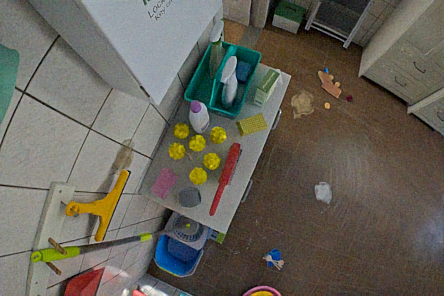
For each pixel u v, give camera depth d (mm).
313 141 1736
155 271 1549
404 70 1421
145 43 297
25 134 268
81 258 560
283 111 1786
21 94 233
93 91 400
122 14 220
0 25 149
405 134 1742
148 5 255
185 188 808
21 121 251
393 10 1308
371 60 1617
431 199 1612
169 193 846
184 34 398
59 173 383
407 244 1539
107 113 479
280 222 1618
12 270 275
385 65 1502
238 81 916
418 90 1496
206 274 1546
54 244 365
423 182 1648
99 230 533
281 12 1792
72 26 214
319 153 1716
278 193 1661
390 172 1675
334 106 1794
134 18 245
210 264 1561
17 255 291
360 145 1726
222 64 747
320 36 1944
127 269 1057
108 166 572
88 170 486
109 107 477
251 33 1939
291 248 1577
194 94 904
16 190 274
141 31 273
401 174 1669
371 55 1642
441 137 1735
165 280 1534
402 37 1152
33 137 287
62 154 376
